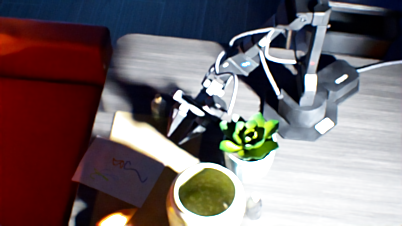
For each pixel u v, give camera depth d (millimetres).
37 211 2179
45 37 2332
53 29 2351
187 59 2129
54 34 2339
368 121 2007
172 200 1684
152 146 1956
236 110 2027
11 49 2367
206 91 1835
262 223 1830
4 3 3282
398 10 2552
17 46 2350
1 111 2388
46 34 2339
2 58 2414
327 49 2870
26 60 2407
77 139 2327
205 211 1832
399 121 2008
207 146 1960
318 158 1939
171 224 1746
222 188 1822
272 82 1942
